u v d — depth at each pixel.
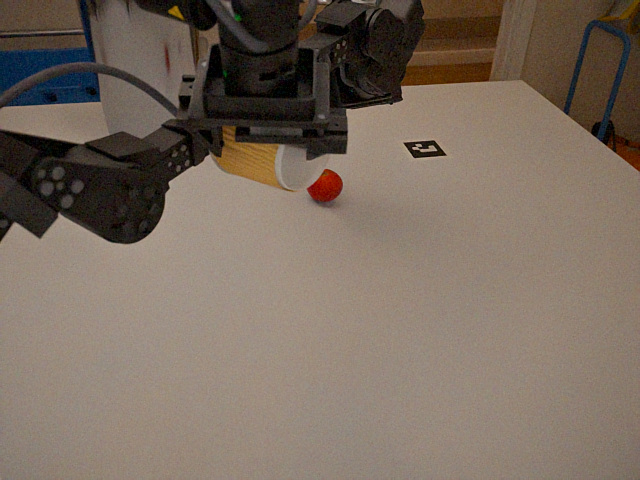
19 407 0.710
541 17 2.567
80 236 0.989
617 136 2.886
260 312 0.854
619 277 0.941
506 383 0.761
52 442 0.673
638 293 0.911
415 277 0.927
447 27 4.195
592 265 0.964
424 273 0.936
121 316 0.839
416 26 0.805
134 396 0.728
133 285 0.893
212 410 0.714
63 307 0.851
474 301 0.886
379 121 1.384
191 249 0.969
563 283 0.926
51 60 2.096
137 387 0.739
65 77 2.138
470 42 4.320
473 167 1.218
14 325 0.819
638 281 0.935
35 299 0.863
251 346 0.800
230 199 1.094
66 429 0.687
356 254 0.971
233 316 0.846
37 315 0.836
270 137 0.468
